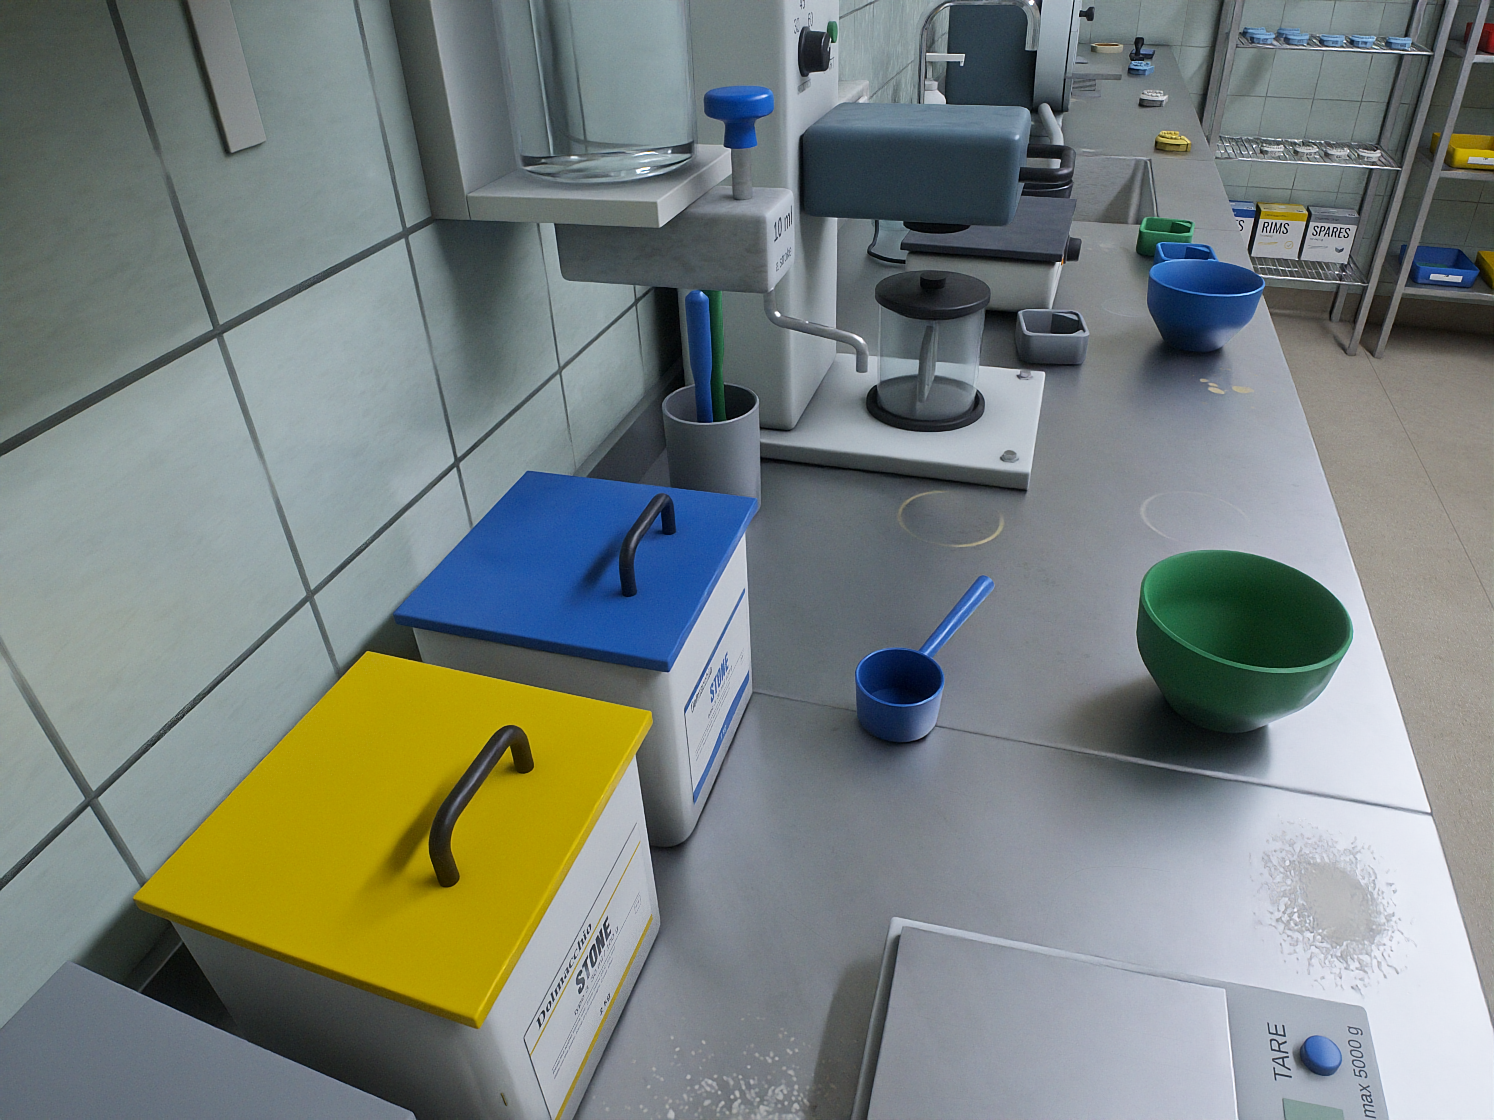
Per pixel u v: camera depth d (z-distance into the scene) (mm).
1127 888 520
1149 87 2522
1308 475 864
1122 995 431
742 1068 449
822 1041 458
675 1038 463
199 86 403
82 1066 306
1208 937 492
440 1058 352
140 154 382
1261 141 3256
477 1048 344
